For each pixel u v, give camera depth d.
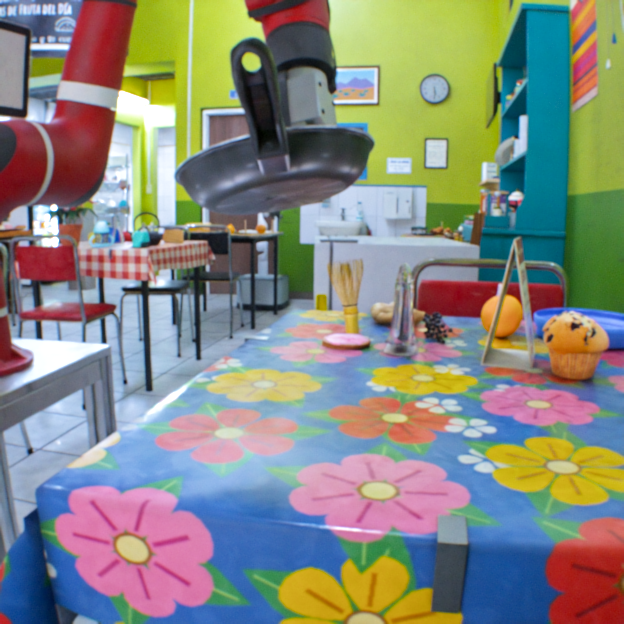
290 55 0.657
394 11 5.625
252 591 0.367
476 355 0.803
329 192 0.601
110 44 0.884
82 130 0.900
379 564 0.351
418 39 5.635
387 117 5.837
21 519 1.697
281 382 0.665
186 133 6.262
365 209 6.039
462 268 1.596
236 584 0.368
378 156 5.925
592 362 0.674
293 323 1.013
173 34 6.094
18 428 2.452
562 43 2.478
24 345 1.018
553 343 0.681
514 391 0.639
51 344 1.031
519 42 3.026
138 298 4.110
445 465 0.448
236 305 5.721
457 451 0.475
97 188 0.961
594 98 2.107
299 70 0.663
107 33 0.875
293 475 0.429
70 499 0.388
